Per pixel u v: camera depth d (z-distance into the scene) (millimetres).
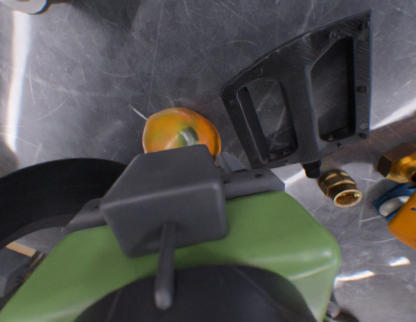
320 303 51
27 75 157
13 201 161
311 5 113
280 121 160
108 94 160
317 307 52
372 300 377
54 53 144
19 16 131
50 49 142
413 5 109
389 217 188
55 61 147
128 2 120
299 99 128
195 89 150
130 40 133
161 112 142
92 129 184
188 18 122
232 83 124
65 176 175
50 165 143
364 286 341
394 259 277
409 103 142
